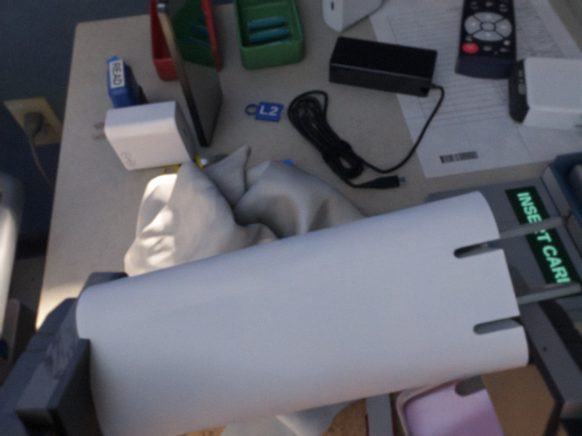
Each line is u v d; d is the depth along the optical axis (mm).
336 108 526
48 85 873
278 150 500
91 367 91
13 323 743
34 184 1083
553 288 96
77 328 91
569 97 480
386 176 470
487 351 82
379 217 89
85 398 89
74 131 526
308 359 86
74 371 84
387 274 84
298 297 86
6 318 727
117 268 439
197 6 435
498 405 100
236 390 87
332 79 540
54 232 462
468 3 577
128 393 90
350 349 85
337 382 85
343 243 86
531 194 417
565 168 456
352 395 87
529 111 483
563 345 87
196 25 437
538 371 83
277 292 86
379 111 521
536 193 418
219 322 88
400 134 504
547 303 102
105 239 455
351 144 500
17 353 656
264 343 87
